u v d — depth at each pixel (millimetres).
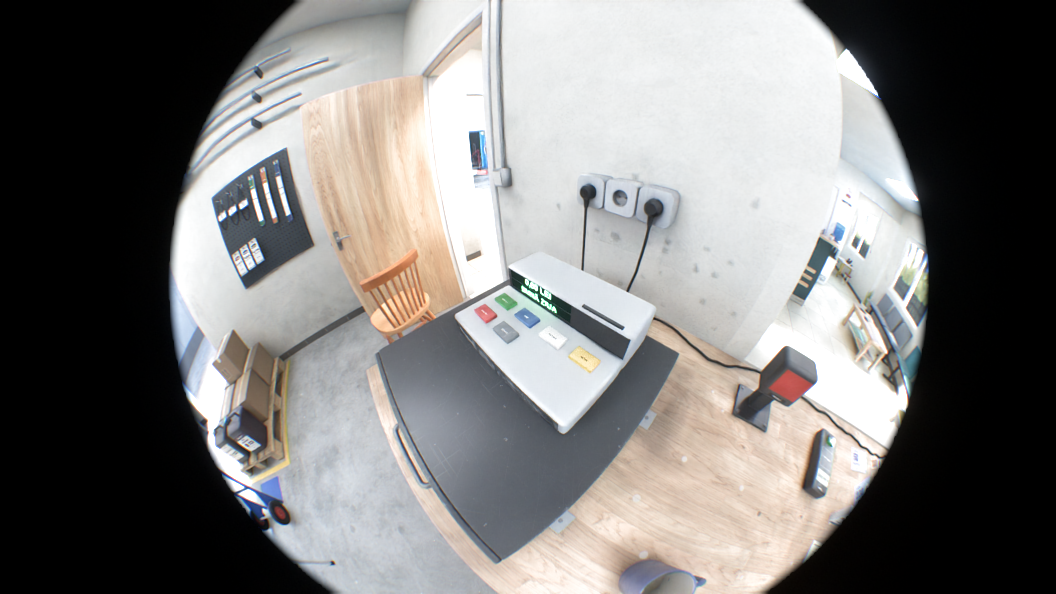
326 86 666
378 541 334
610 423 246
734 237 342
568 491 174
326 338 1520
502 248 1026
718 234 367
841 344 1024
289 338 1188
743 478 181
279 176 706
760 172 246
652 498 209
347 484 559
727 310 409
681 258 457
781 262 275
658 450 279
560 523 191
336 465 629
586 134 481
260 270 800
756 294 341
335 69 622
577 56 361
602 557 136
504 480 185
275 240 885
